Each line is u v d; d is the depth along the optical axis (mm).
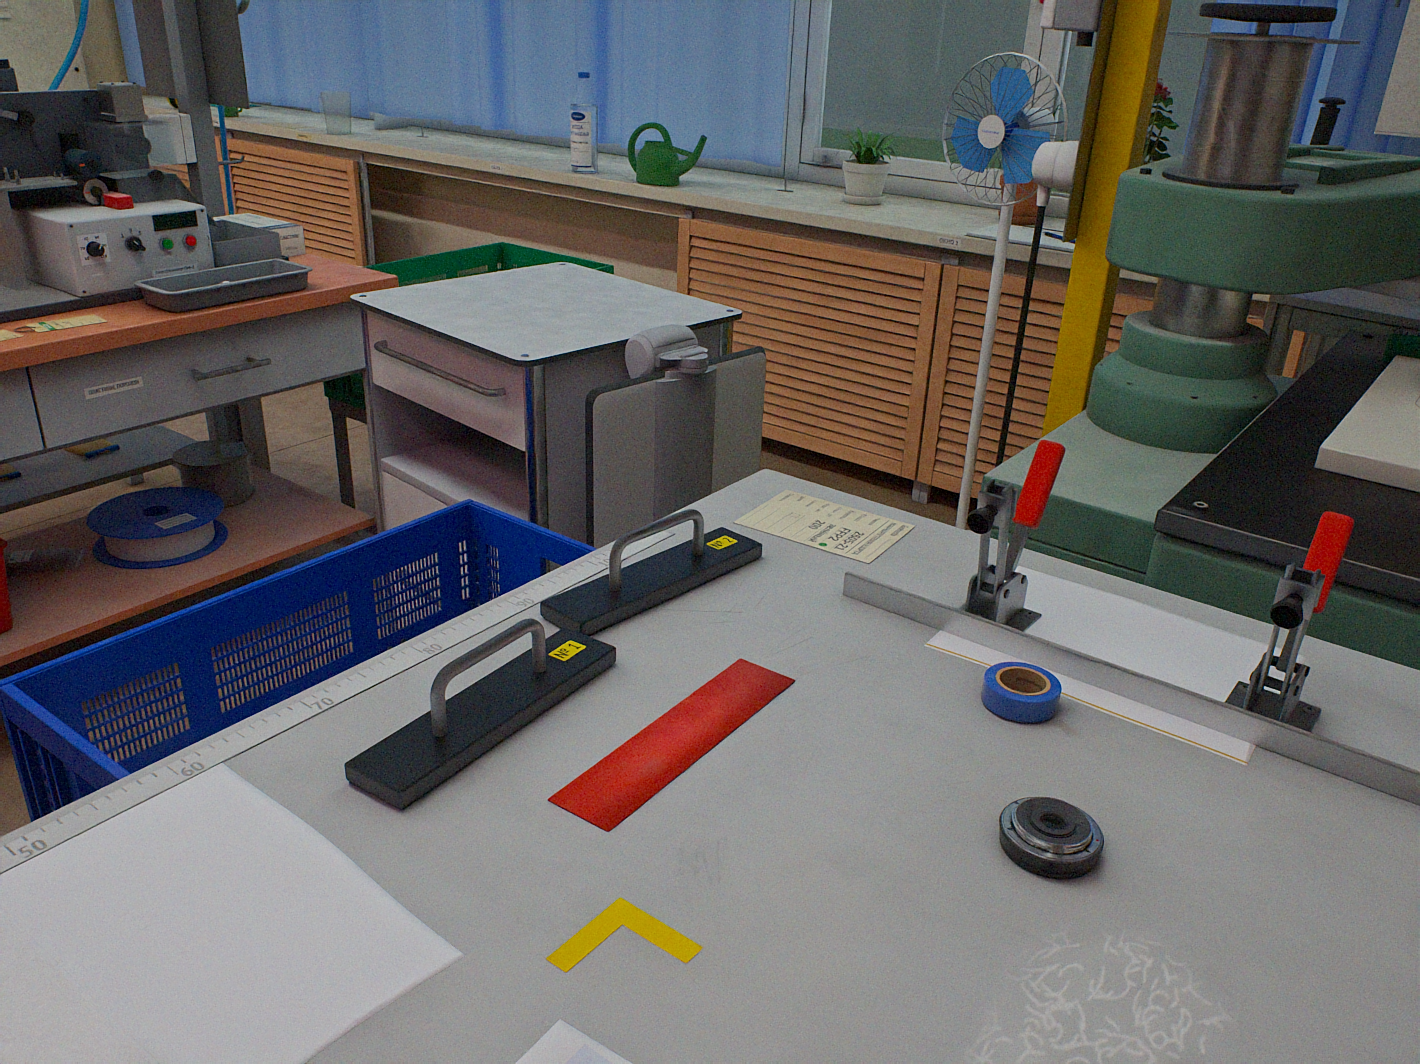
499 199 4388
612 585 949
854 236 3211
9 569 2245
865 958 618
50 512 3068
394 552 1432
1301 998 604
